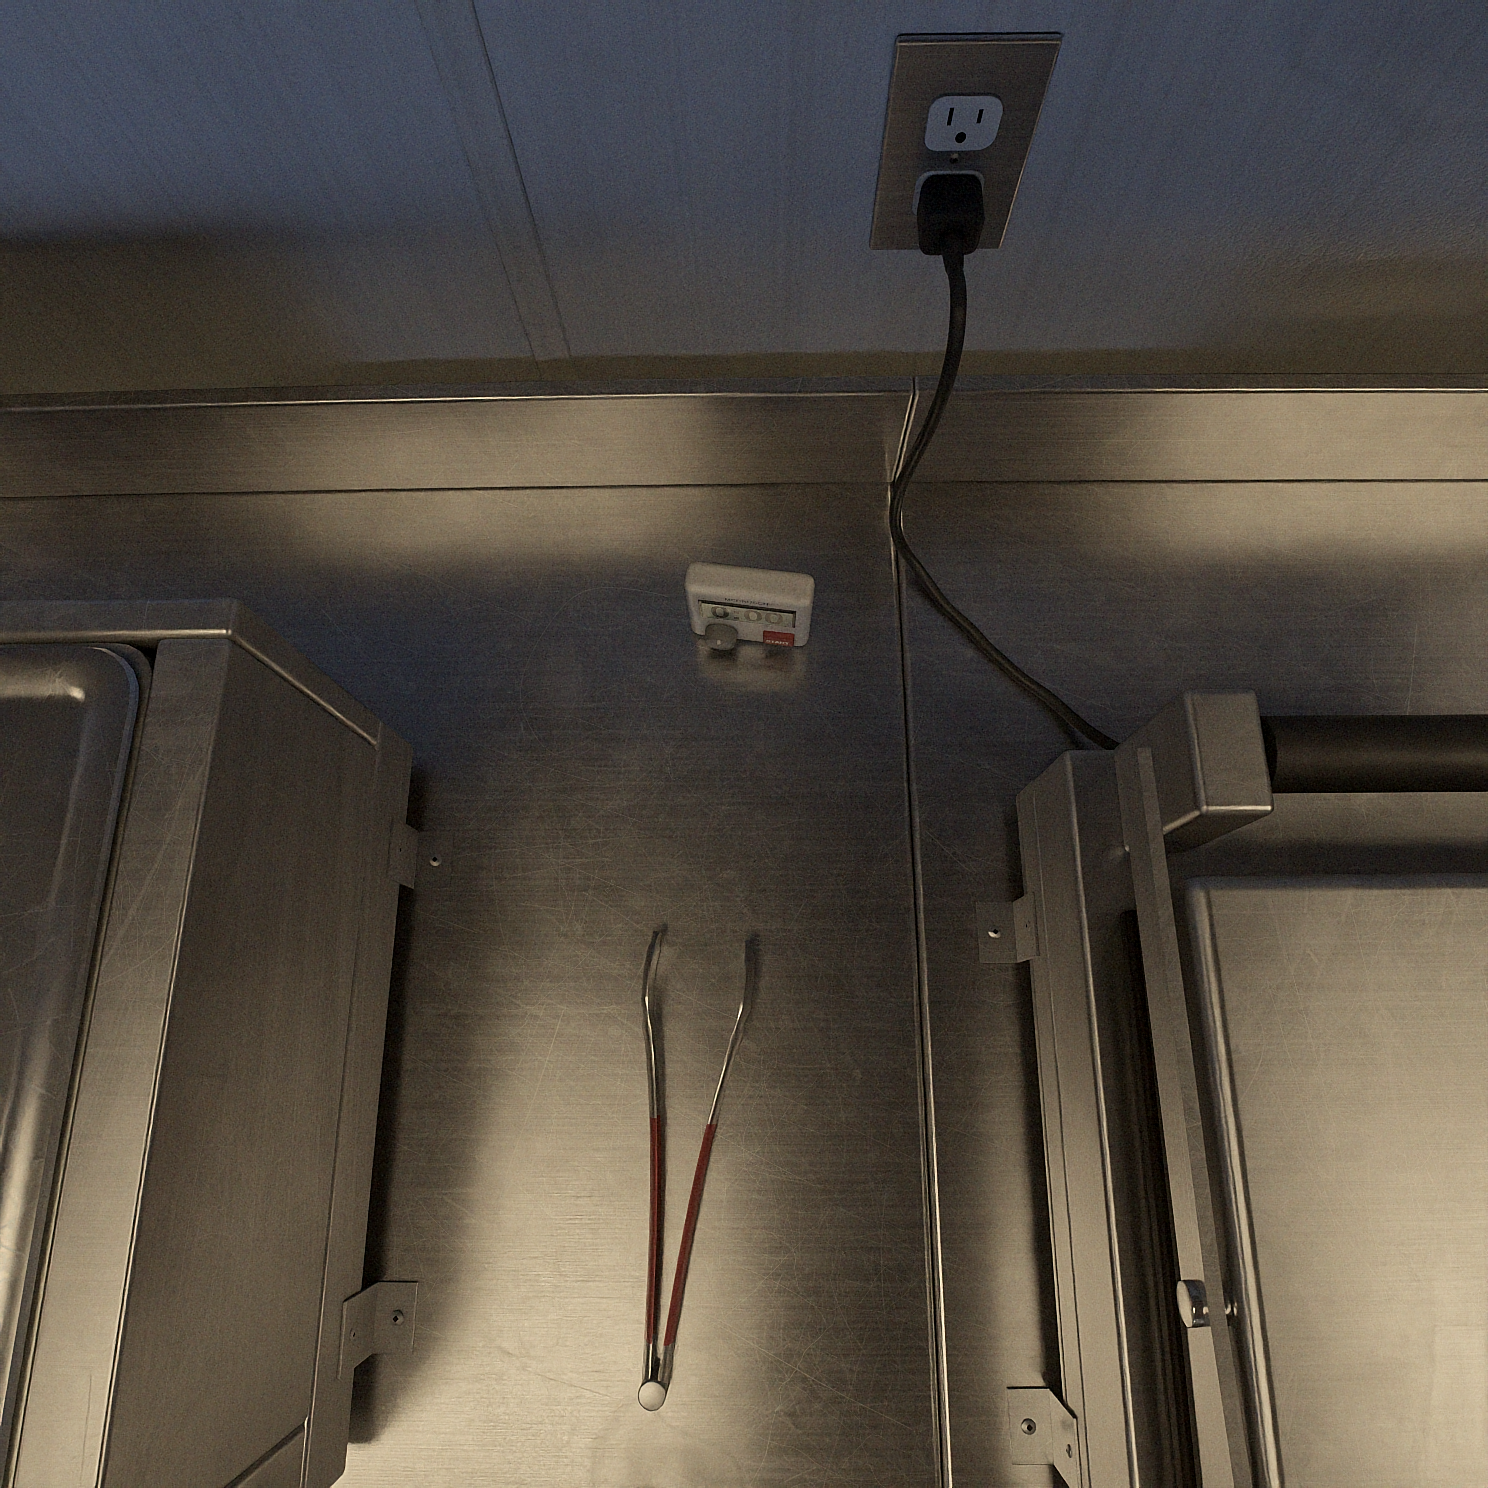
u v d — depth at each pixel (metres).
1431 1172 0.346
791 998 0.576
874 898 0.592
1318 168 0.462
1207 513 0.663
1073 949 0.478
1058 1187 0.502
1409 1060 0.357
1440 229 0.496
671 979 0.580
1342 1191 0.345
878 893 0.593
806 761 0.618
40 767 0.382
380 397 0.587
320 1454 0.463
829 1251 0.535
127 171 0.463
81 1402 0.315
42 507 0.685
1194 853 0.475
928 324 0.568
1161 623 0.640
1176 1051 0.367
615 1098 0.561
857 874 0.596
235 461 0.646
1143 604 0.644
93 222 0.492
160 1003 0.352
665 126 0.443
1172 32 0.399
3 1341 0.319
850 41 0.404
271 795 0.427
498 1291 0.533
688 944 0.586
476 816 0.612
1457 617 0.637
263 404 0.589
